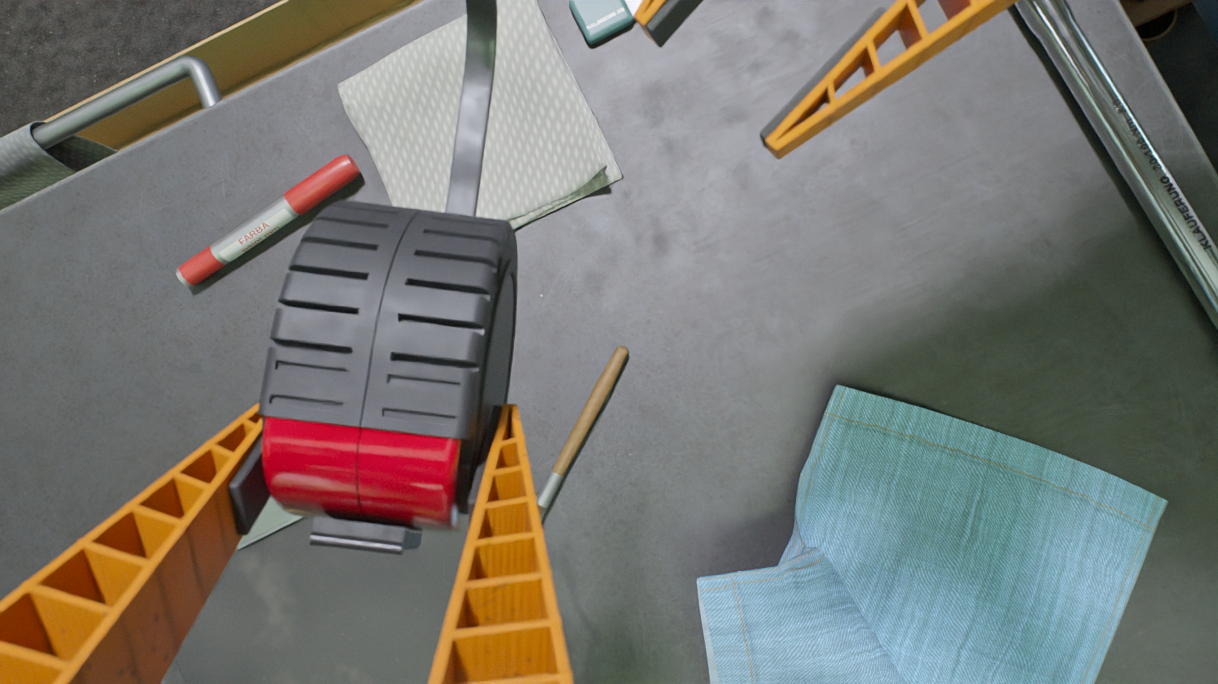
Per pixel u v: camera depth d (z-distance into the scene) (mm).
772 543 491
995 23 501
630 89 526
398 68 526
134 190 562
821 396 495
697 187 515
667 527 499
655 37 167
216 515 140
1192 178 480
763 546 491
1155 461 469
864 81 152
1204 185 479
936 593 469
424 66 525
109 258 560
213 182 555
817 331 498
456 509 151
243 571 525
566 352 516
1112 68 490
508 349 195
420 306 146
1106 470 472
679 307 510
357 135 546
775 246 506
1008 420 480
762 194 509
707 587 436
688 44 523
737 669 440
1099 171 486
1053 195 488
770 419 497
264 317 543
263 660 518
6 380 561
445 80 528
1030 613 458
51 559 546
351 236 154
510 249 176
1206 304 457
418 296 147
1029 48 497
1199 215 477
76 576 123
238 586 525
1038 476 471
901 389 489
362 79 530
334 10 1405
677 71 523
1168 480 467
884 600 474
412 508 148
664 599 496
